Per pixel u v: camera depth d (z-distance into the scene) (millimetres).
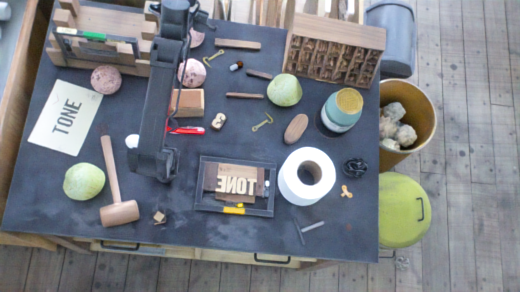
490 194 2610
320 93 1640
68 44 1450
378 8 2263
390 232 1982
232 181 1486
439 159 2628
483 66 2841
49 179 1434
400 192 2033
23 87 1641
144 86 1560
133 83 1558
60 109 1499
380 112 2277
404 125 2278
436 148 2644
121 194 1451
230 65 1624
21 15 1571
